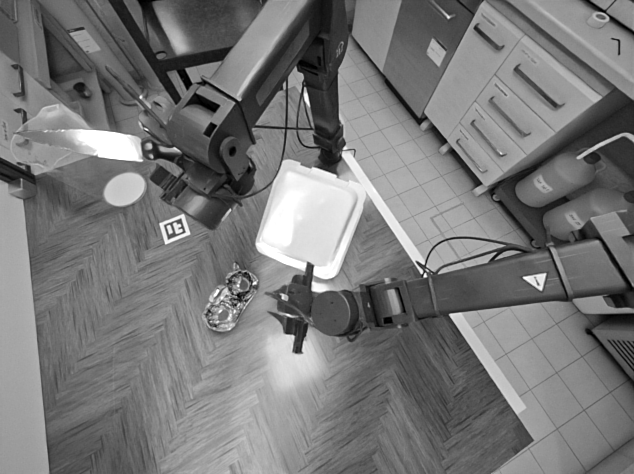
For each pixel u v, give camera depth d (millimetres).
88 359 522
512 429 486
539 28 992
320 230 486
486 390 509
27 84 1077
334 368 521
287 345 536
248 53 254
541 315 1389
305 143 737
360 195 492
